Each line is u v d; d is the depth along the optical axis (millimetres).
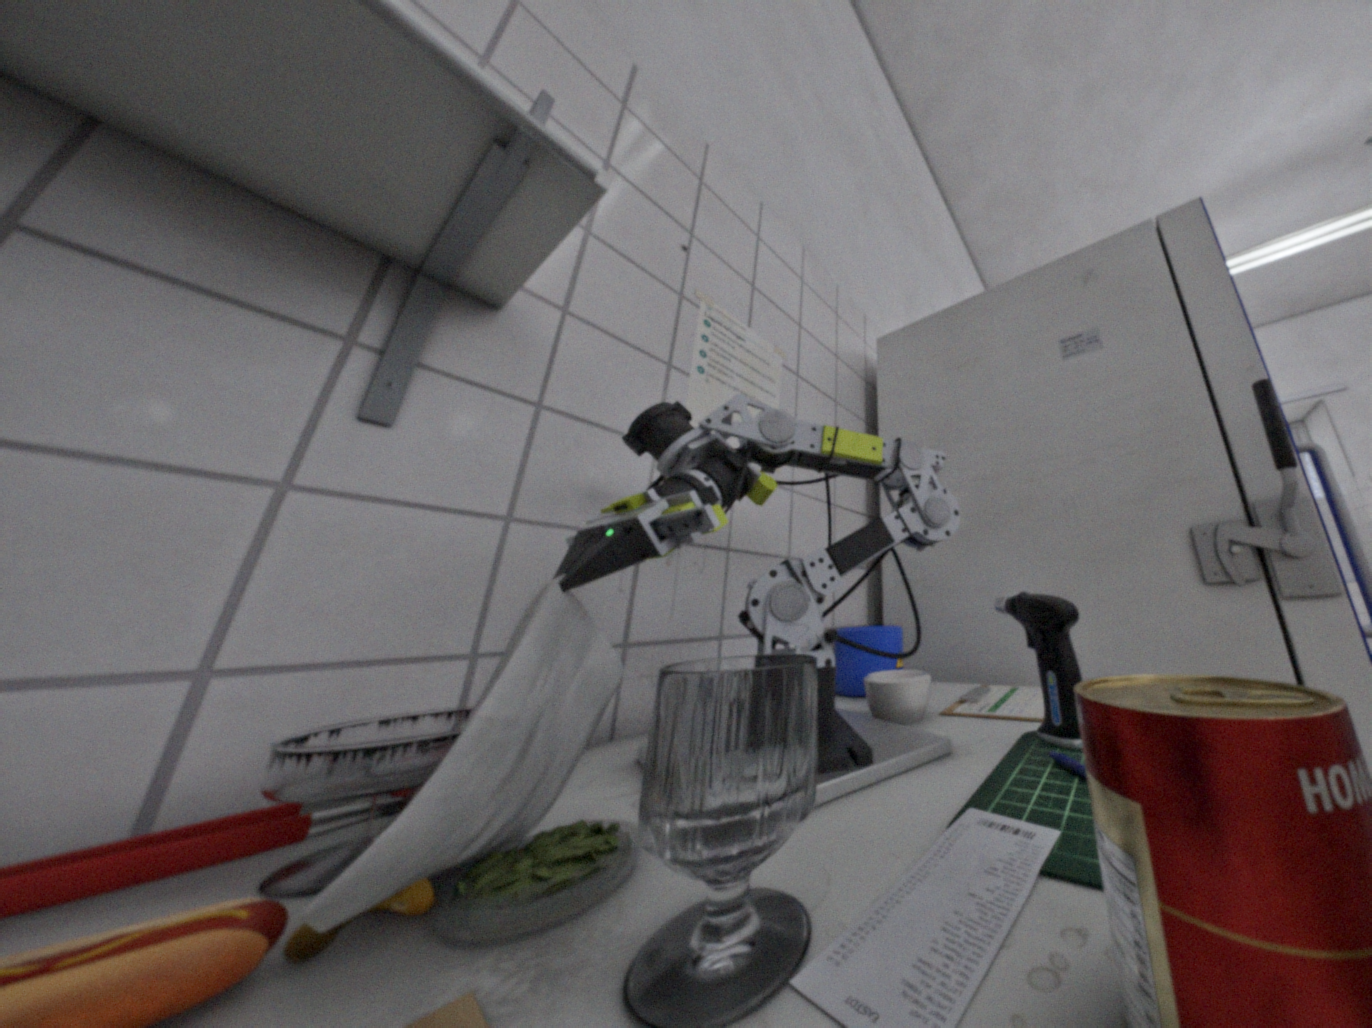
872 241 1514
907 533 512
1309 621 599
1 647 221
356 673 337
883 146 1825
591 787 349
